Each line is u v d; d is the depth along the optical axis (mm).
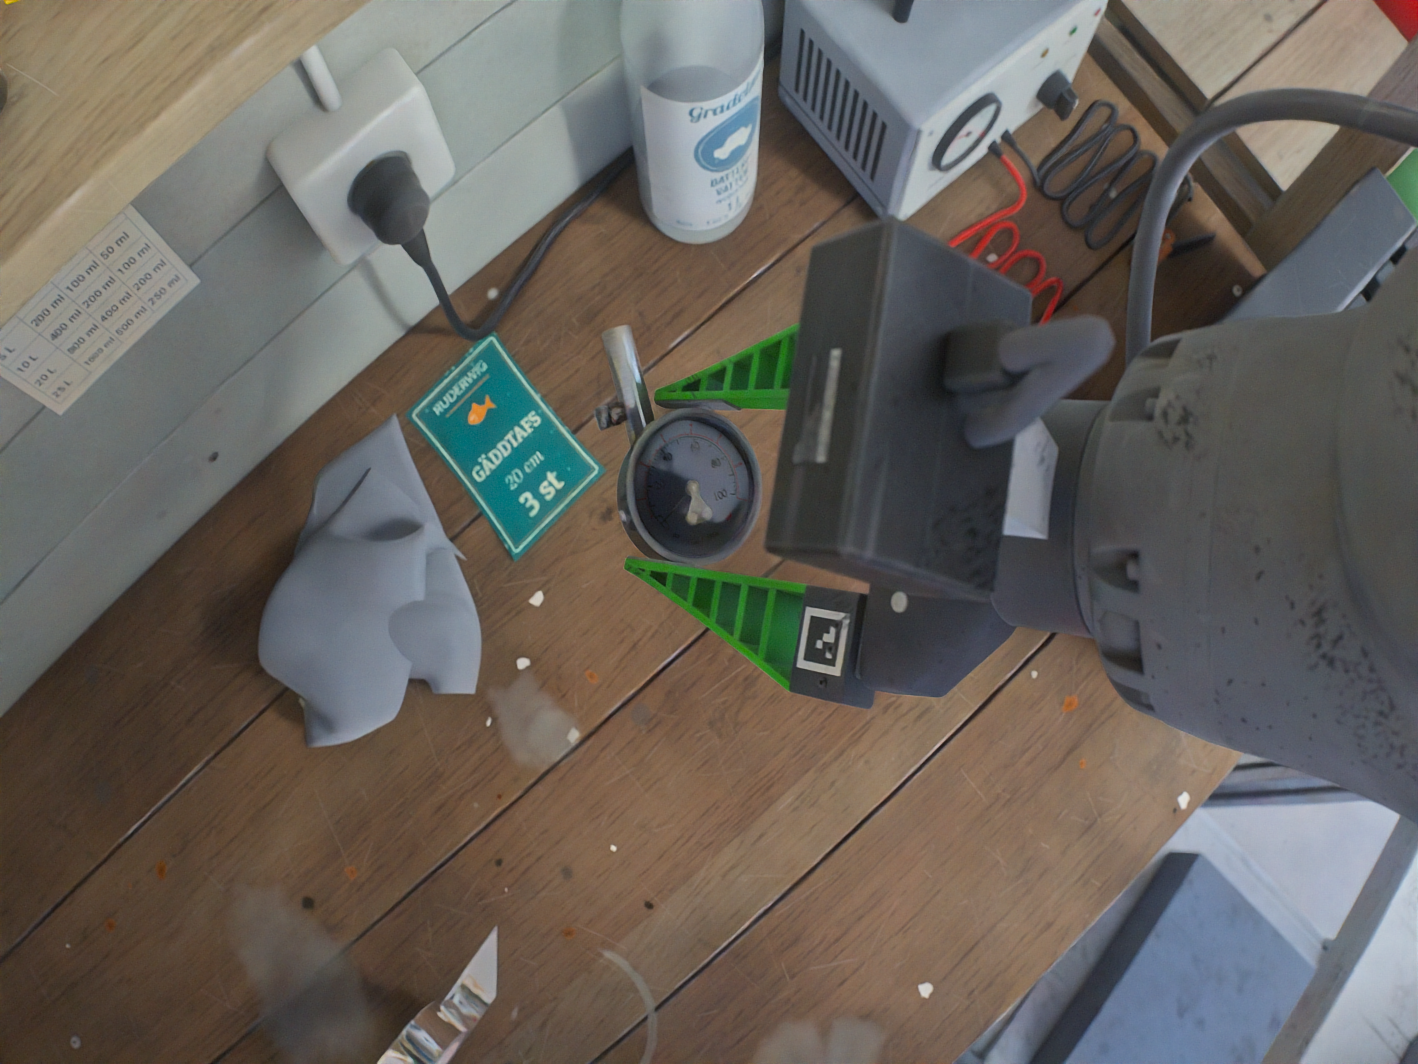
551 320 731
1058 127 752
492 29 549
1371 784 212
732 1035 639
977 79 619
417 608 657
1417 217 1534
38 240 273
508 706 682
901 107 614
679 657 686
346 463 714
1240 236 768
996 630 313
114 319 501
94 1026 645
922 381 221
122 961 654
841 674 339
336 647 638
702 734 675
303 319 631
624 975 648
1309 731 220
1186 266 728
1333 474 186
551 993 647
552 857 663
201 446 648
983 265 230
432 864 664
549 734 678
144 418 582
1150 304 295
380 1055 641
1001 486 232
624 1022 642
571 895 658
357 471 713
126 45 281
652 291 733
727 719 677
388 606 659
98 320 492
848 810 664
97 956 655
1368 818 1458
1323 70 750
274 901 661
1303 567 207
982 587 230
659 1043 639
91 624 699
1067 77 727
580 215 745
